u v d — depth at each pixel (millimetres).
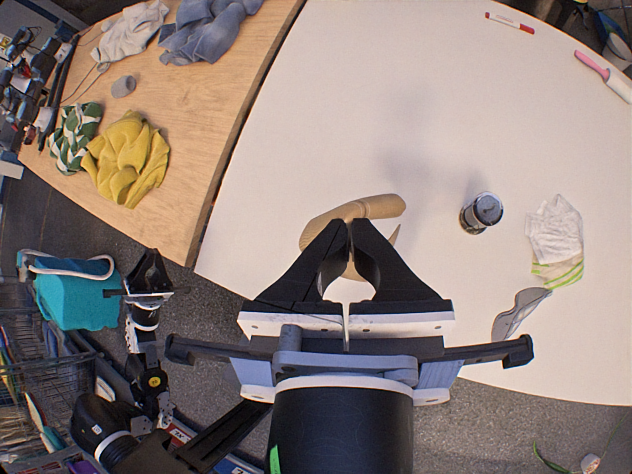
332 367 100
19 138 1103
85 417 291
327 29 601
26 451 770
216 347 129
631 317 358
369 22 576
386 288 133
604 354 375
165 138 684
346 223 171
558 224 426
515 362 104
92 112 750
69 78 963
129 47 735
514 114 482
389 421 83
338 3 603
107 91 806
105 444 282
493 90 496
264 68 651
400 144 537
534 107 470
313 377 94
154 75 735
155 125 701
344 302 537
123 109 757
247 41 654
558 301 431
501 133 488
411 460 80
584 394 377
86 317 1473
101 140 665
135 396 492
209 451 421
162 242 652
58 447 737
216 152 635
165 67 726
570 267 411
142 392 490
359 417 82
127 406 433
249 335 128
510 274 465
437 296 125
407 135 535
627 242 383
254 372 119
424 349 112
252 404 638
